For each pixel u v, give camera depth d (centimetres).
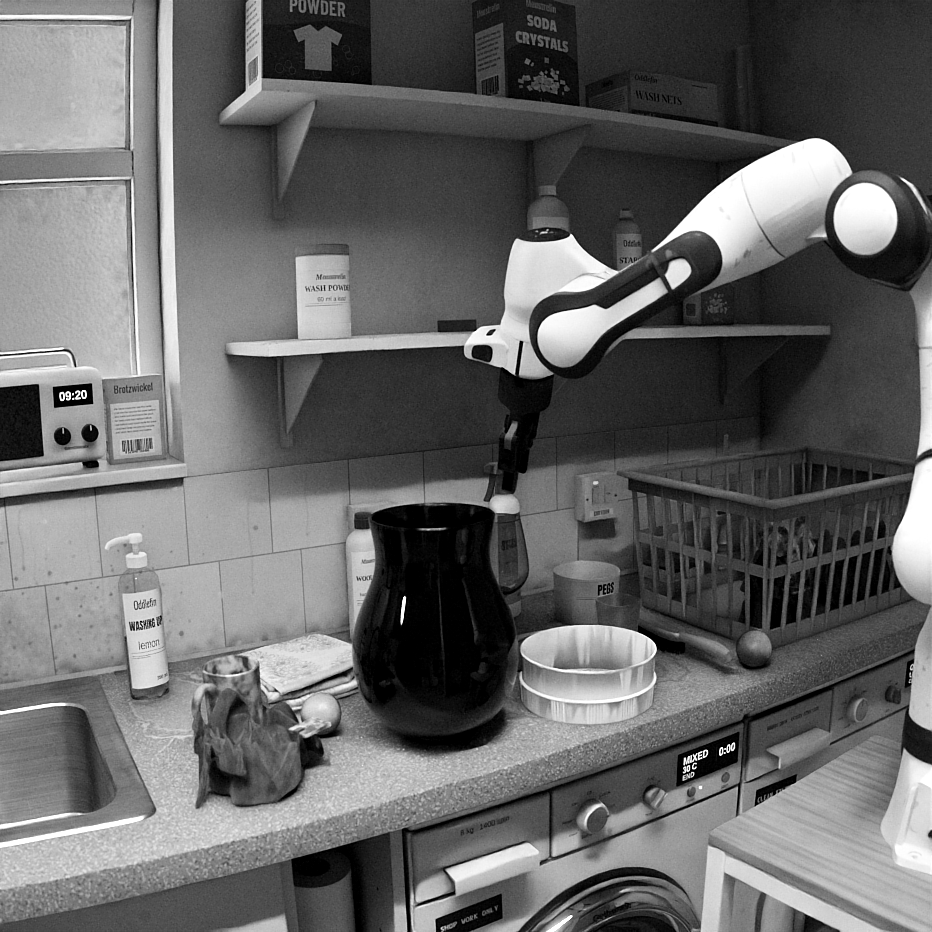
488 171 175.2
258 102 135.8
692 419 207.2
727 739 141.8
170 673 149.4
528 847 122.9
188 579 155.4
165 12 147.7
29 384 141.7
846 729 158.2
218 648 159.3
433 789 110.9
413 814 109.9
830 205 90.4
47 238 152.6
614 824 132.4
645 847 136.8
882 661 161.5
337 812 105.4
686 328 172.0
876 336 185.3
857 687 158.2
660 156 195.0
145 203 157.5
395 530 115.9
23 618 142.2
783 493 213.4
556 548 191.7
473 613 116.7
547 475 188.6
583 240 187.6
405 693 115.2
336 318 142.7
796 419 207.8
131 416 153.4
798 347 205.1
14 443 141.1
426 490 175.7
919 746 94.3
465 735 124.7
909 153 171.7
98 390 148.4
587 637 145.3
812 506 148.8
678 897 136.3
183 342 151.3
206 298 152.3
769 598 147.8
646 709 130.5
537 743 122.1
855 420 192.7
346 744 123.4
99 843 97.0
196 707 119.0
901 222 85.7
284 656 145.4
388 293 168.3
